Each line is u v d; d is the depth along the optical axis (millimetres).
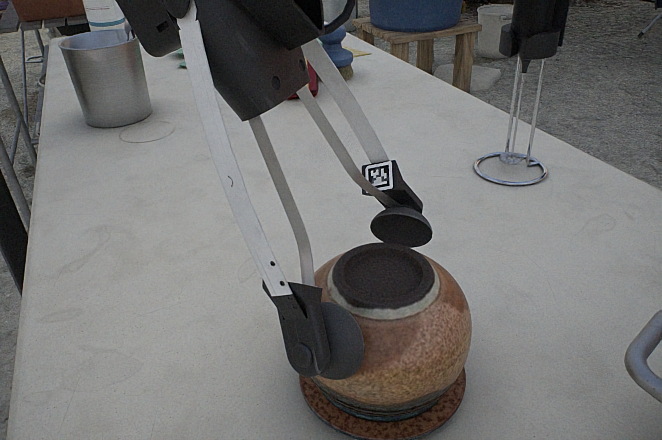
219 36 234
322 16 247
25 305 435
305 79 274
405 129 697
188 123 748
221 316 412
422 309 287
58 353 387
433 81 852
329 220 520
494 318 397
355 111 325
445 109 750
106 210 556
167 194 579
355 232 501
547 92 2881
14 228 784
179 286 445
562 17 508
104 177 619
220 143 237
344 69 864
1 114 2968
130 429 330
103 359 380
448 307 295
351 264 317
